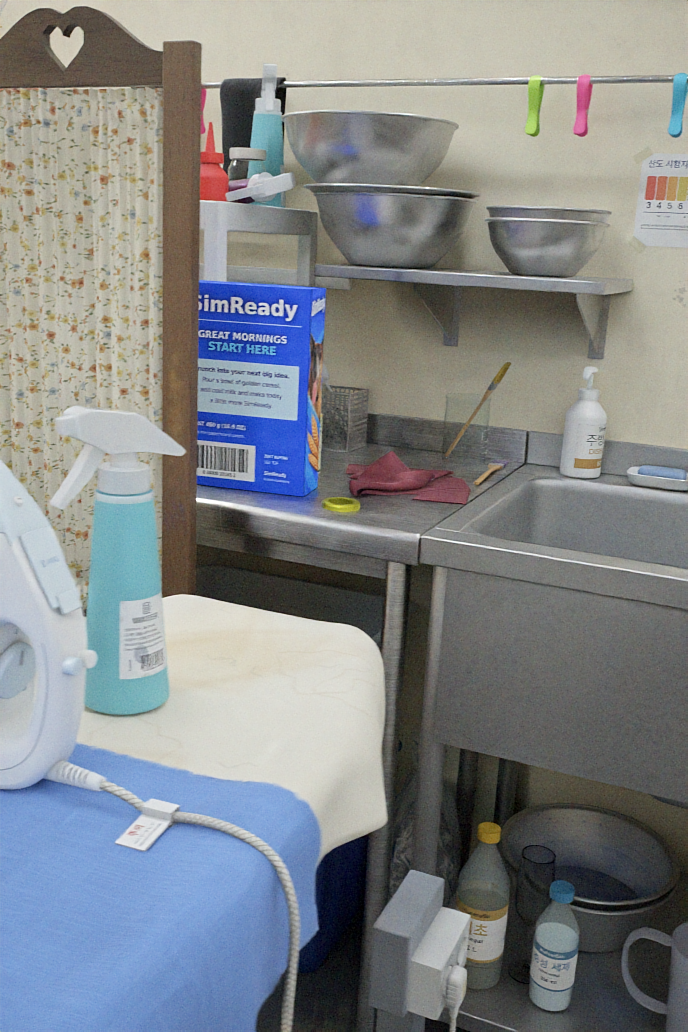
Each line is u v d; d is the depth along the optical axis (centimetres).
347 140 162.6
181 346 137.9
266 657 105.4
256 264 205.8
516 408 190.7
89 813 75.3
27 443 153.7
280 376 153.8
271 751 85.4
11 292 147.7
